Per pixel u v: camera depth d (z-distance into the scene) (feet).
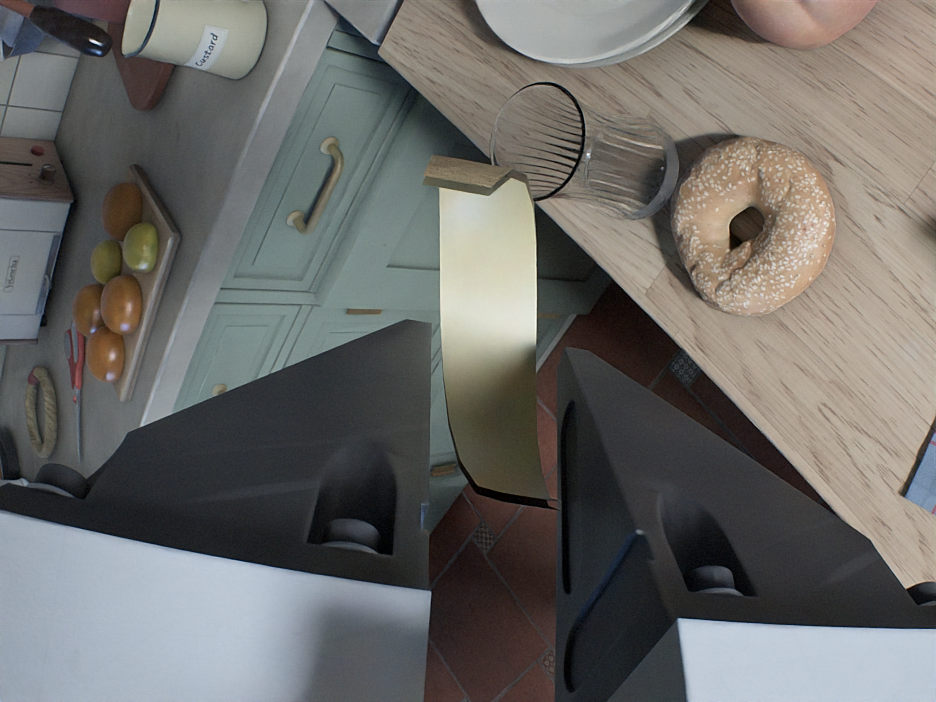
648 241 1.427
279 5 2.344
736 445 4.427
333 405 0.303
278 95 2.402
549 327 4.741
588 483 0.329
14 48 2.499
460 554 5.992
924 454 1.083
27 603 0.177
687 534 0.280
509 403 0.421
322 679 0.182
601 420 0.339
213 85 2.636
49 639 0.171
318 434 0.280
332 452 0.271
